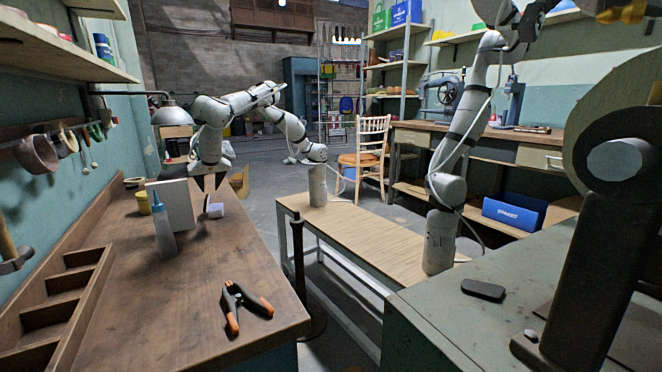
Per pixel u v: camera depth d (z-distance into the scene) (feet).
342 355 3.872
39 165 1.976
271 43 28.172
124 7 7.021
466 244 6.755
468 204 7.374
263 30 27.479
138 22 20.919
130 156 6.420
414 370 1.154
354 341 4.094
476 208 7.101
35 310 1.817
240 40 26.761
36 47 1.537
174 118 4.294
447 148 2.620
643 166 0.561
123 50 7.249
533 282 1.351
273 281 2.310
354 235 3.706
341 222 4.101
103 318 1.928
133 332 1.809
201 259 2.643
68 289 2.218
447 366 0.977
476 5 1.965
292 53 29.442
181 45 24.637
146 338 1.762
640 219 0.652
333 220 4.172
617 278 0.707
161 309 2.010
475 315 1.152
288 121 3.790
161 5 23.193
